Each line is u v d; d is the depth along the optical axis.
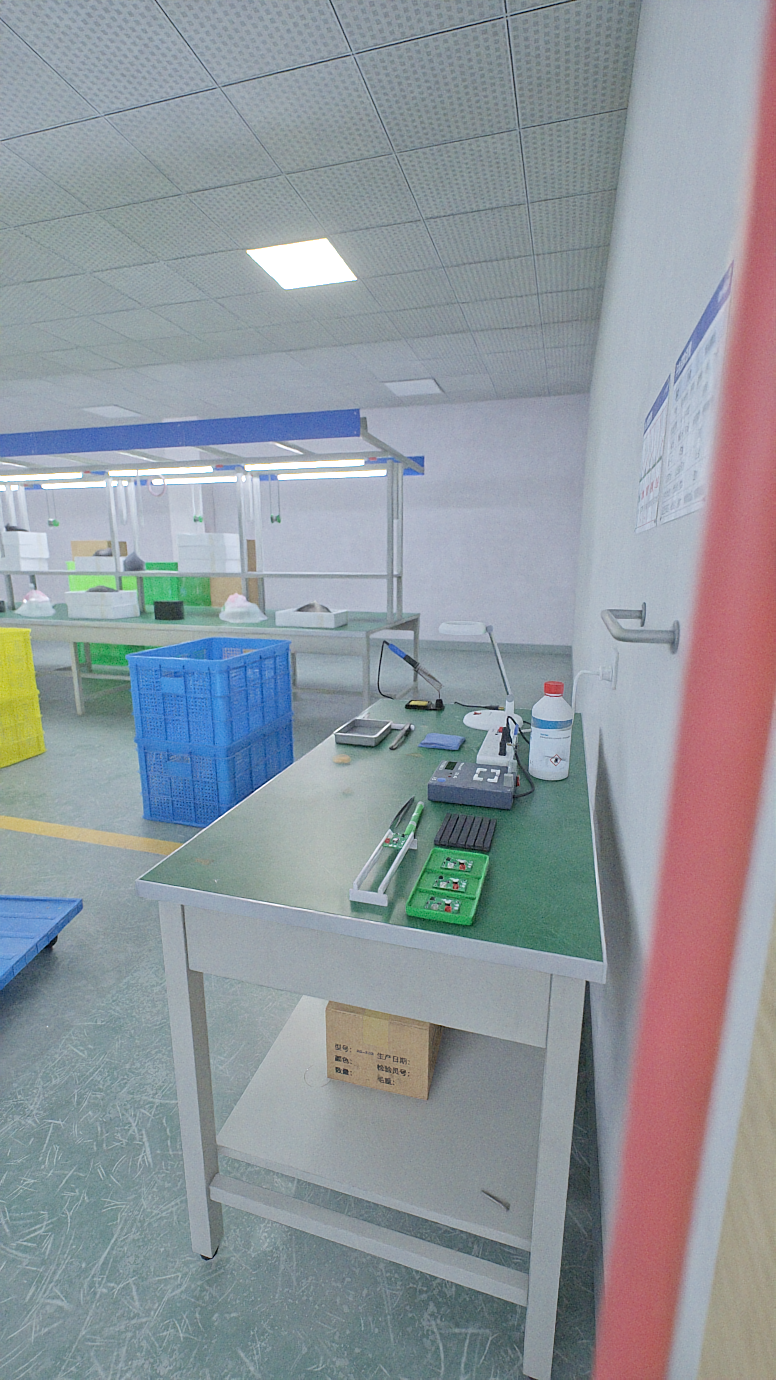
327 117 2.646
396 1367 0.897
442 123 2.681
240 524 4.519
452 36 2.236
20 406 7.665
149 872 0.873
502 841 0.972
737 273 0.129
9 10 2.134
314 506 8.250
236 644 3.206
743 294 0.127
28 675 3.593
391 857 0.919
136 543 5.112
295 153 2.881
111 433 3.911
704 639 0.143
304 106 2.583
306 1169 0.971
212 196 3.224
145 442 3.853
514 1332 0.938
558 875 0.868
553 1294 0.827
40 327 5.052
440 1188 0.942
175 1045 0.931
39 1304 0.971
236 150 2.861
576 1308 0.968
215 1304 0.972
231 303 4.569
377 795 1.161
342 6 2.116
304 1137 1.025
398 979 0.791
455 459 7.589
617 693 1.290
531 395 7.092
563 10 2.129
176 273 4.088
